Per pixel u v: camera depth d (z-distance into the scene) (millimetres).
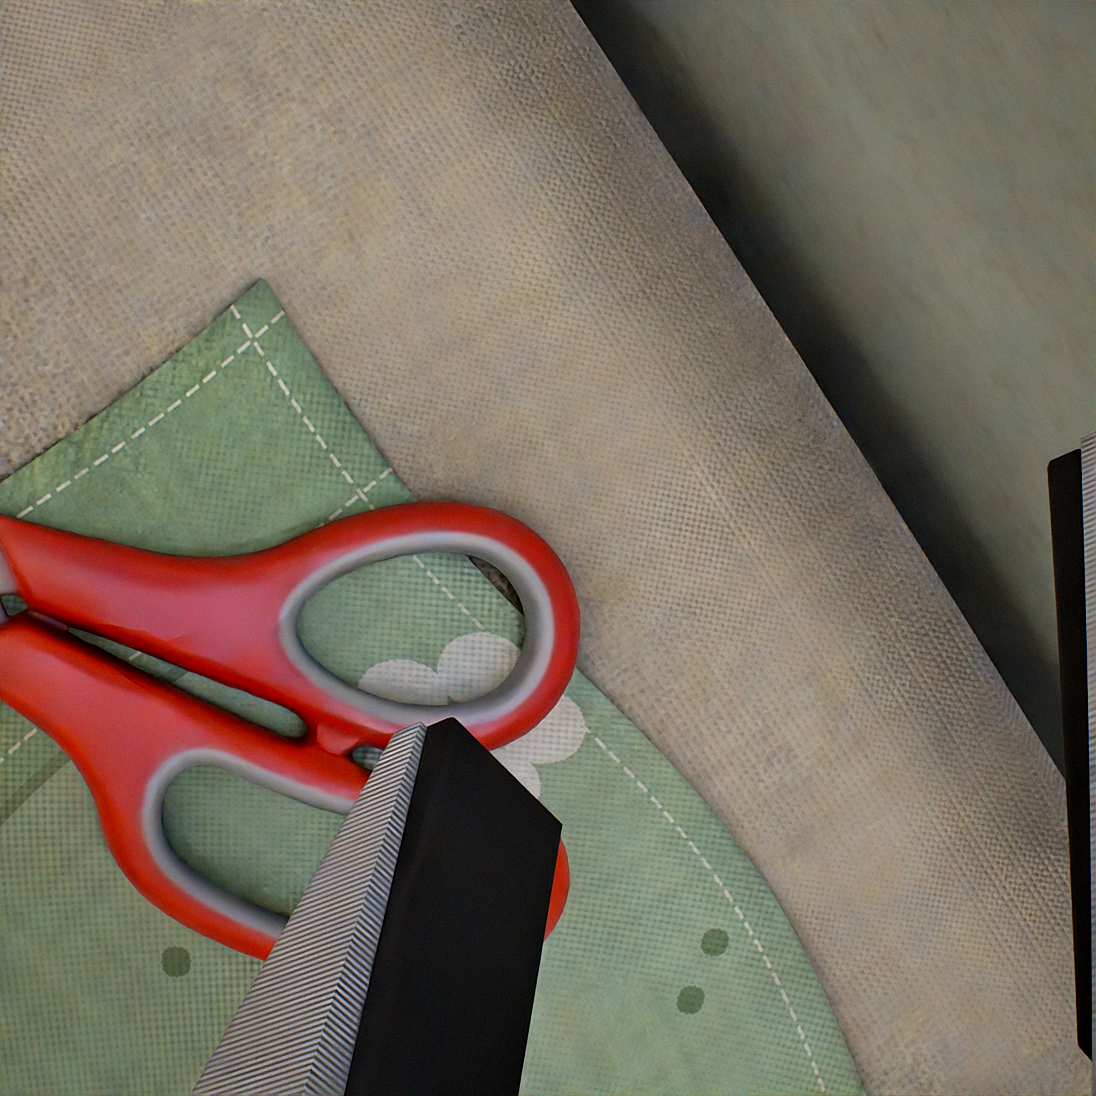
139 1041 335
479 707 336
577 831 350
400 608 344
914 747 365
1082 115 262
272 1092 97
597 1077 350
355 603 342
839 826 361
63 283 334
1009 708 372
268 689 329
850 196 338
